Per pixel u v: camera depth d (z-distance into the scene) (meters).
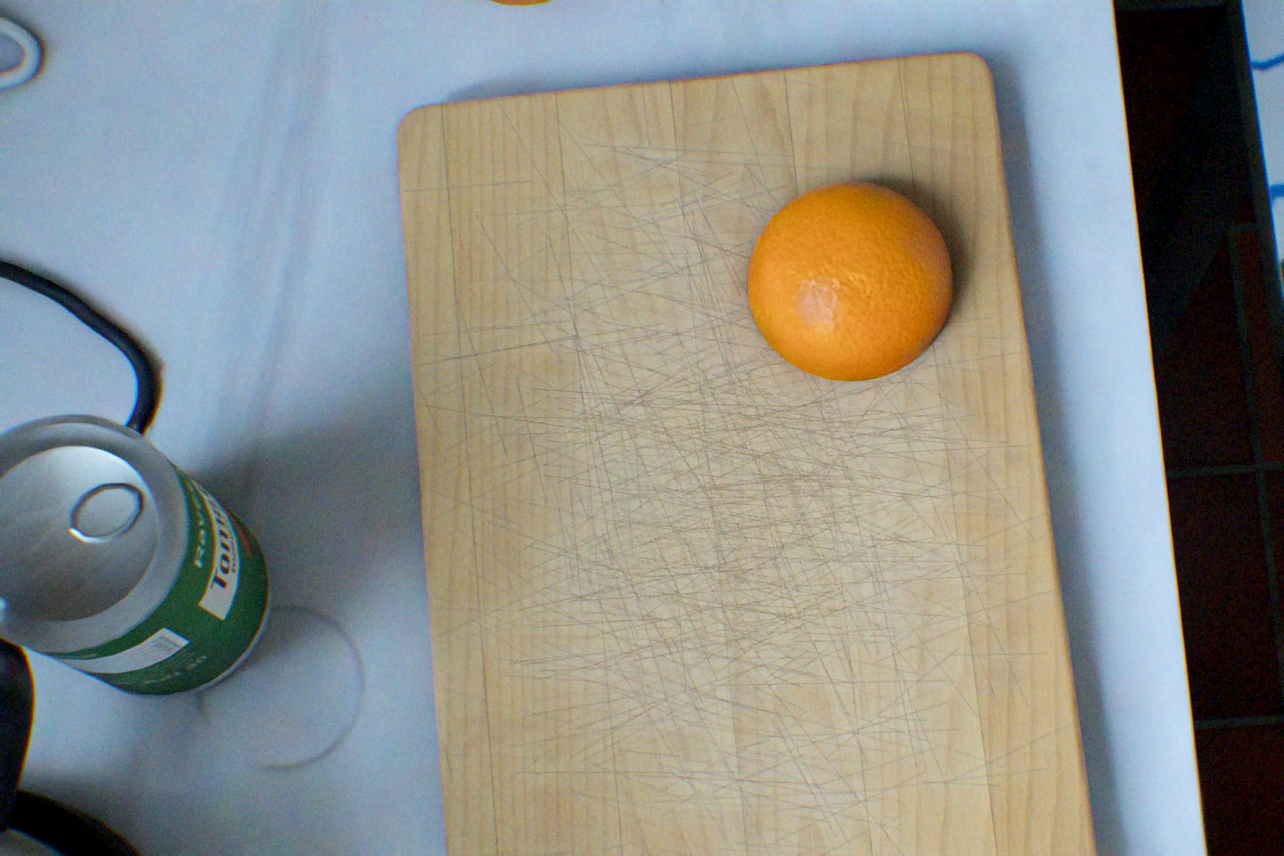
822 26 0.834
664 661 0.761
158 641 0.702
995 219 0.795
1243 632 1.699
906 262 0.761
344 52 0.833
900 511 0.771
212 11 0.838
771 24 0.834
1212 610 1.703
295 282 0.813
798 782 0.751
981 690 0.757
